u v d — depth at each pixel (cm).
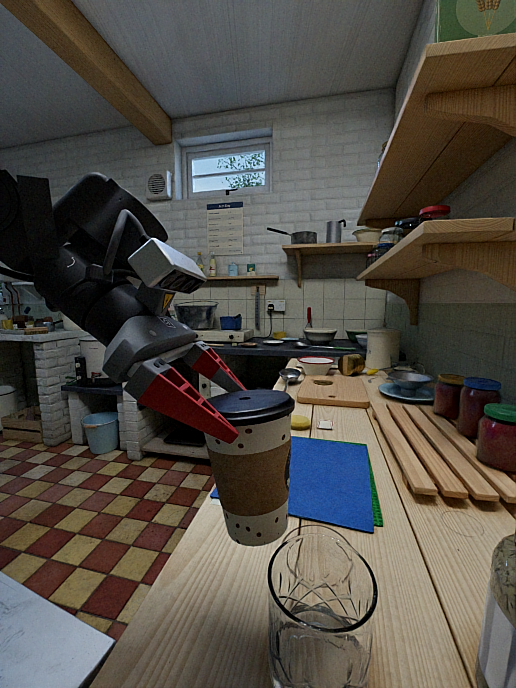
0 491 171.8
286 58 169.7
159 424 232.1
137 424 204.2
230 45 160.7
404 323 160.7
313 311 222.0
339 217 210.6
